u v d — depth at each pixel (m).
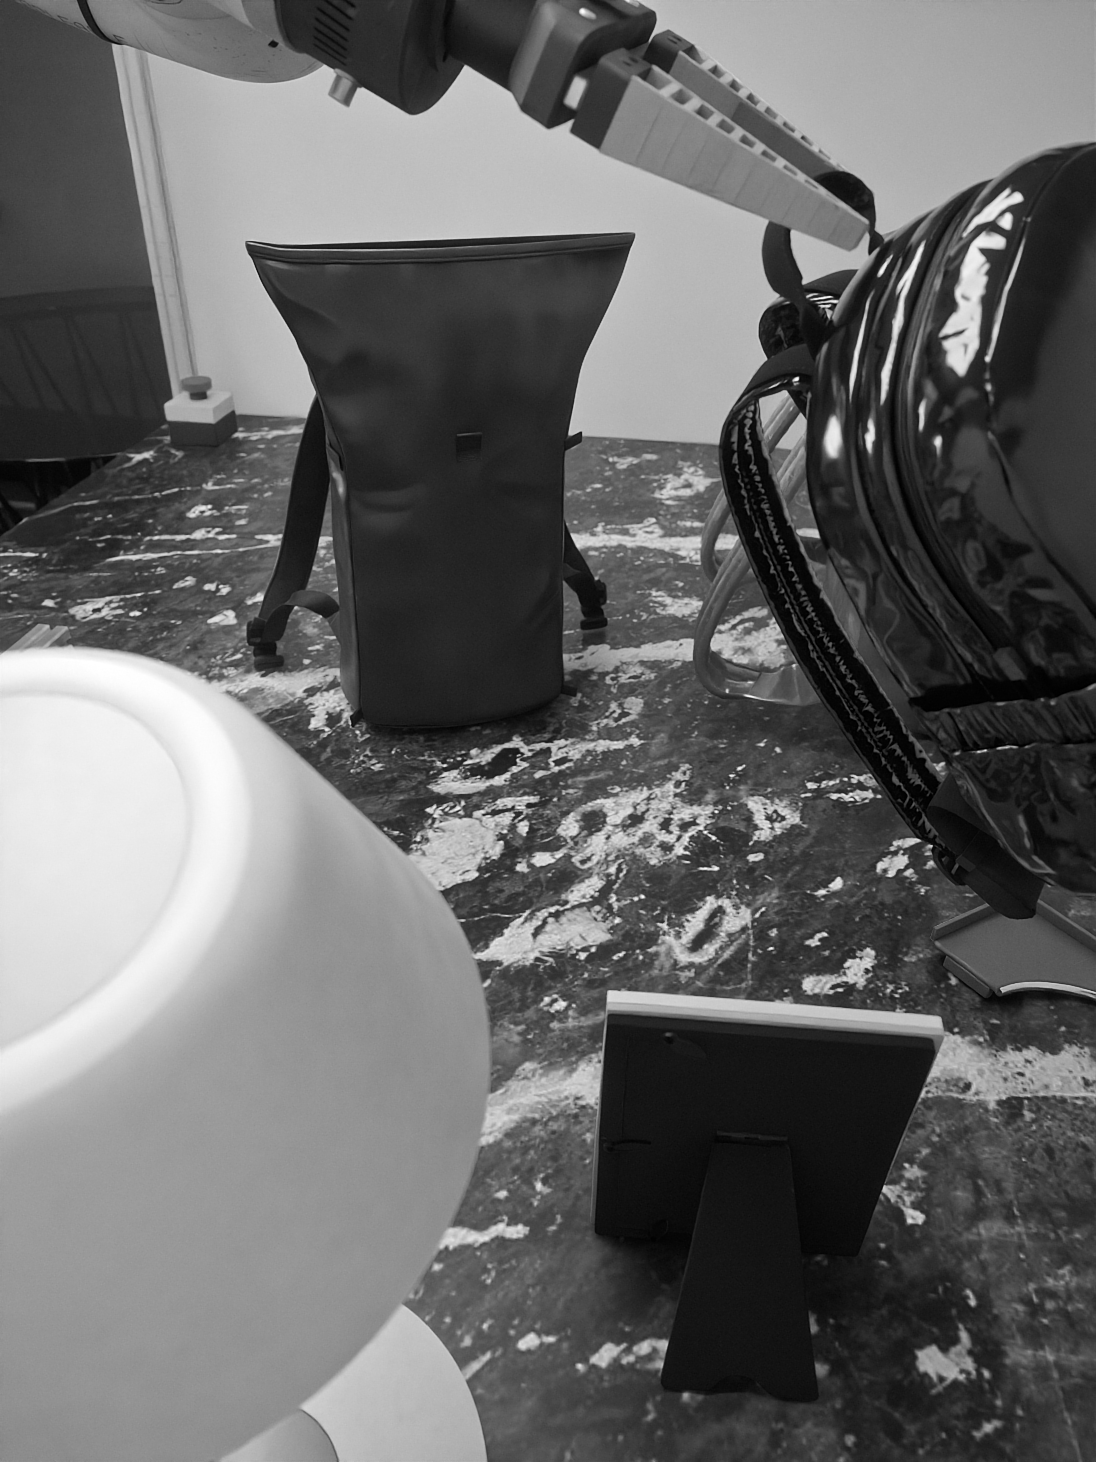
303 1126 0.233
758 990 0.685
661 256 1.416
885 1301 0.522
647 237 1.407
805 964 0.704
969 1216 0.559
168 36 0.526
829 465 0.407
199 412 1.483
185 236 1.505
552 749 0.905
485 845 0.801
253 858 0.227
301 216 1.466
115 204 3.269
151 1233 0.214
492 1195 0.566
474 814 0.831
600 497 1.366
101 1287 0.214
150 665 0.264
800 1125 0.467
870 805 0.845
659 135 0.382
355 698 0.907
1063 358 0.356
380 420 0.774
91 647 1.040
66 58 3.081
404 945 0.275
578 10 0.386
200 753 0.243
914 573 0.396
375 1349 0.484
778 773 0.879
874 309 0.405
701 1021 0.433
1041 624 0.379
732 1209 0.475
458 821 0.824
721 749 0.907
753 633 1.074
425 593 0.846
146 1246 0.215
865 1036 0.427
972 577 0.378
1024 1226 0.554
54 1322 0.215
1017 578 0.368
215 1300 0.230
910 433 0.376
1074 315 0.360
